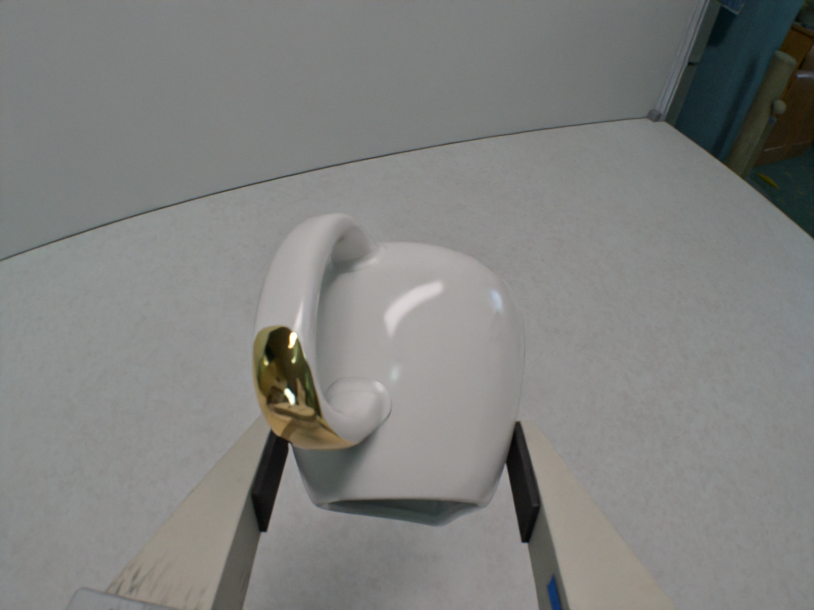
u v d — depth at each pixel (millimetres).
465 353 122
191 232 502
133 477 322
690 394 436
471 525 336
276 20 446
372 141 615
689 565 323
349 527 325
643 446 393
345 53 511
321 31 479
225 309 439
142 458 333
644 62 755
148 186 497
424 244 135
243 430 363
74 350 384
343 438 95
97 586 263
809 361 486
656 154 762
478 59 602
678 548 332
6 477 297
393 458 113
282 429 88
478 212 580
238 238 503
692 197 685
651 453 389
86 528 288
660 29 715
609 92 767
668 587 311
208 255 482
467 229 556
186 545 94
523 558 322
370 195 577
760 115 1755
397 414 115
